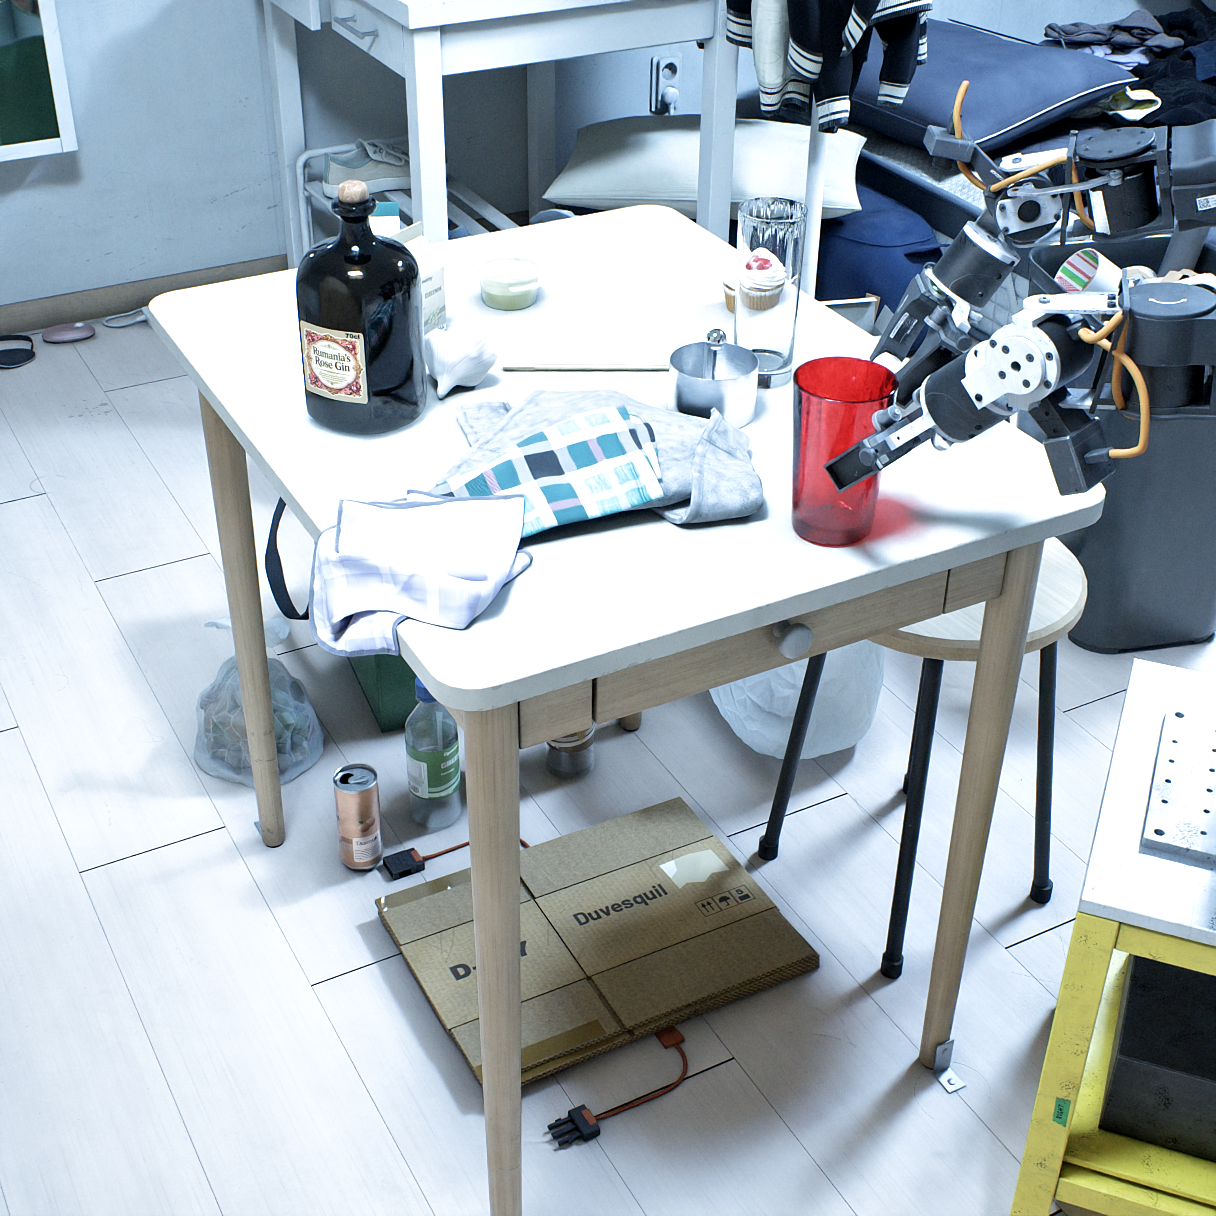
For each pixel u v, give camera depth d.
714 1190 1.722
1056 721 2.375
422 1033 1.890
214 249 3.511
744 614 1.301
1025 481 1.469
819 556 1.363
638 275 1.833
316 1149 1.758
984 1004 1.935
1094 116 3.703
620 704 1.348
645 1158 1.754
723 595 1.315
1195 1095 1.540
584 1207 1.704
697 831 2.129
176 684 2.424
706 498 1.386
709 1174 1.738
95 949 1.991
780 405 1.582
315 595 1.366
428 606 1.281
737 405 1.528
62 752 2.293
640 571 1.342
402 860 2.107
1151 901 1.396
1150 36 4.058
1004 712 1.582
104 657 2.476
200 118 3.364
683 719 2.369
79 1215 1.689
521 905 2.017
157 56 3.265
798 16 2.671
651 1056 1.866
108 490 2.877
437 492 1.400
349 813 2.047
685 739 2.332
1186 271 2.485
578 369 1.635
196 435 3.043
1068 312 1.159
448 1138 1.772
